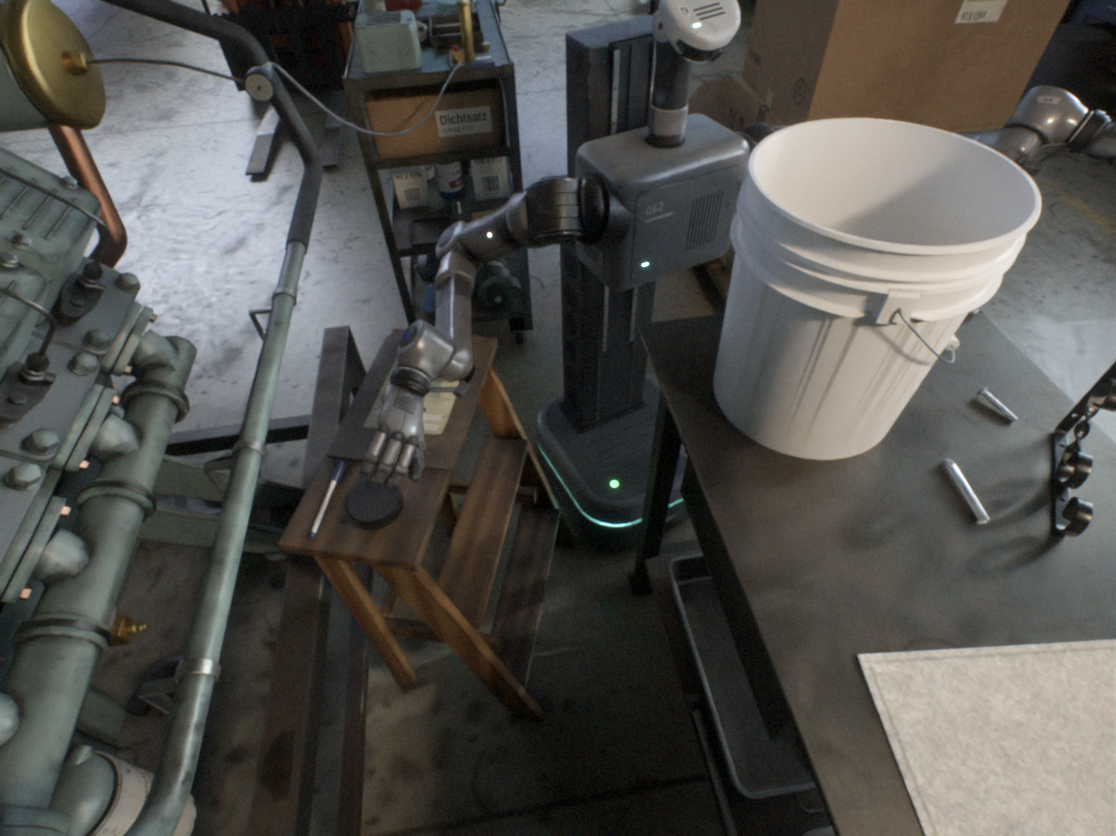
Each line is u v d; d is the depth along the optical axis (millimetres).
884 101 1709
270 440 1913
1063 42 3448
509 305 2208
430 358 976
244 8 3660
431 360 977
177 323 2526
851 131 786
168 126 3894
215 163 3514
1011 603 707
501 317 2165
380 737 1439
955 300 644
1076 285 2487
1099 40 3393
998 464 839
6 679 562
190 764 458
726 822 1131
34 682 559
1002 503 797
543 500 1603
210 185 3334
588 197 1009
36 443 630
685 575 1457
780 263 678
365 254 2823
